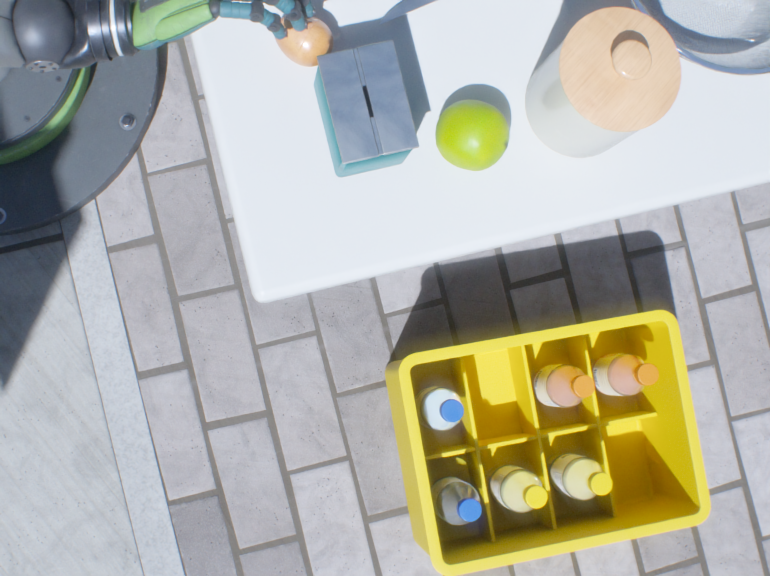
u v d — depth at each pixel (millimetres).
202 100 1881
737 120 1204
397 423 1819
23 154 1773
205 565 1828
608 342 1897
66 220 1839
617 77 1036
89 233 1842
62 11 1060
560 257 1935
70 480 1813
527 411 1809
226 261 1868
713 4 1210
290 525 1850
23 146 1741
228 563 1833
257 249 1134
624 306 1942
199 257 1863
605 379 1772
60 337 1827
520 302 1920
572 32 1040
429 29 1171
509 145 1172
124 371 1833
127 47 1070
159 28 1055
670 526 1677
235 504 1841
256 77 1146
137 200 1857
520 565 1888
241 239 1138
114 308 1838
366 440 1873
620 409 1891
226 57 1144
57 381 1821
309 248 1141
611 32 1040
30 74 1710
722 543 1933
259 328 1866
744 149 1203
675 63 1049
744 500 1943
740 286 1969
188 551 1826
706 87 1202
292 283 1136
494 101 1174
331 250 1143
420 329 1897
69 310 1831
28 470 1806
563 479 1744
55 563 1801
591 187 1180
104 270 1841
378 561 1863
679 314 1951
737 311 1965
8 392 1811
